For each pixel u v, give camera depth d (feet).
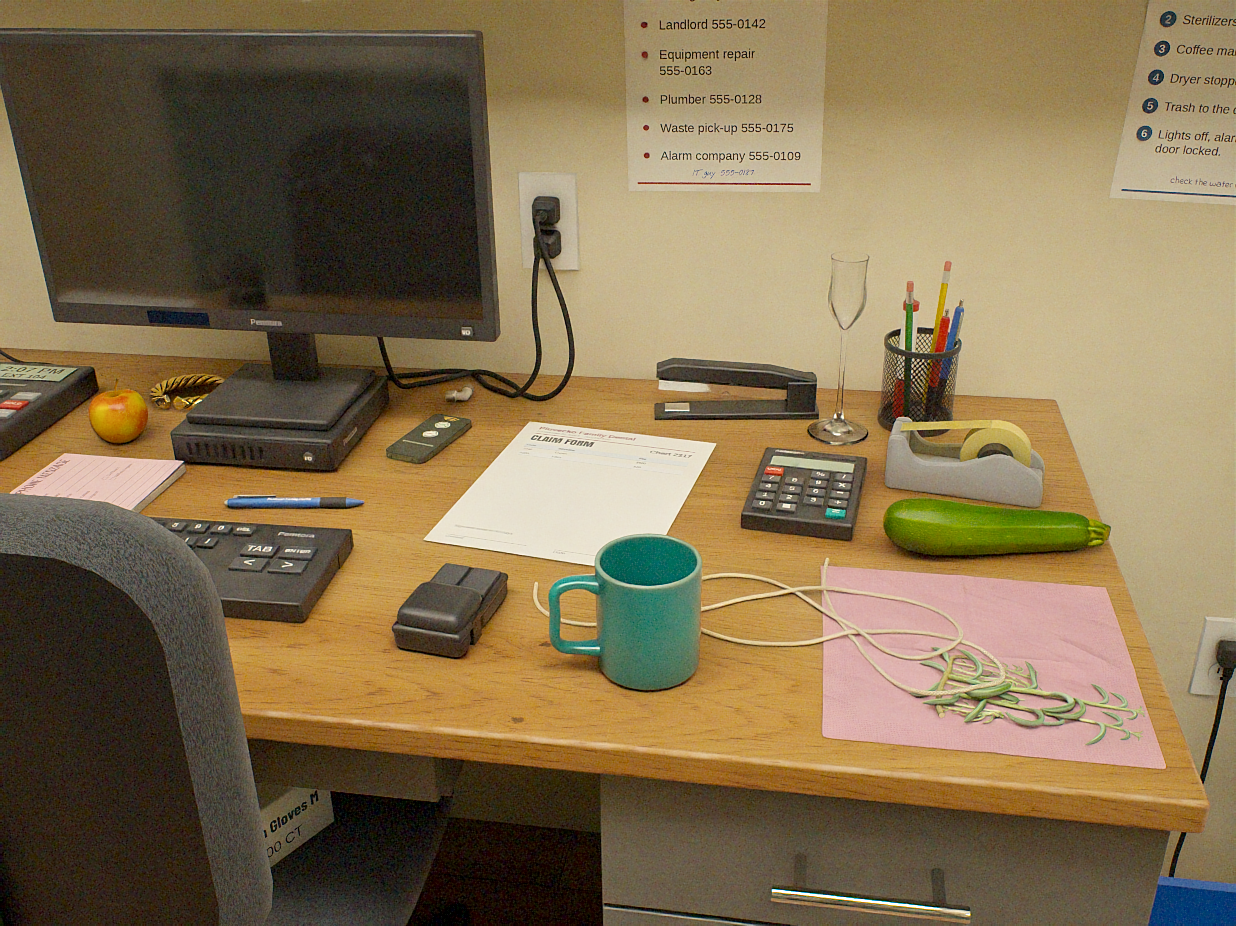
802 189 4.527
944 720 2.981
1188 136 4.230
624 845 3.138
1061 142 4.311
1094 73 4.196
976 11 4.172
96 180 4.175
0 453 4.337
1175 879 4.177
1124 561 4.973
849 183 4.494
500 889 5.763
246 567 3.534
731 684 3.129
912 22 4.220
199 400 4.717
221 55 3.912
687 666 3.109
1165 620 5.059
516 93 4.551
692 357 4.895
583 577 3.064
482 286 4.112
